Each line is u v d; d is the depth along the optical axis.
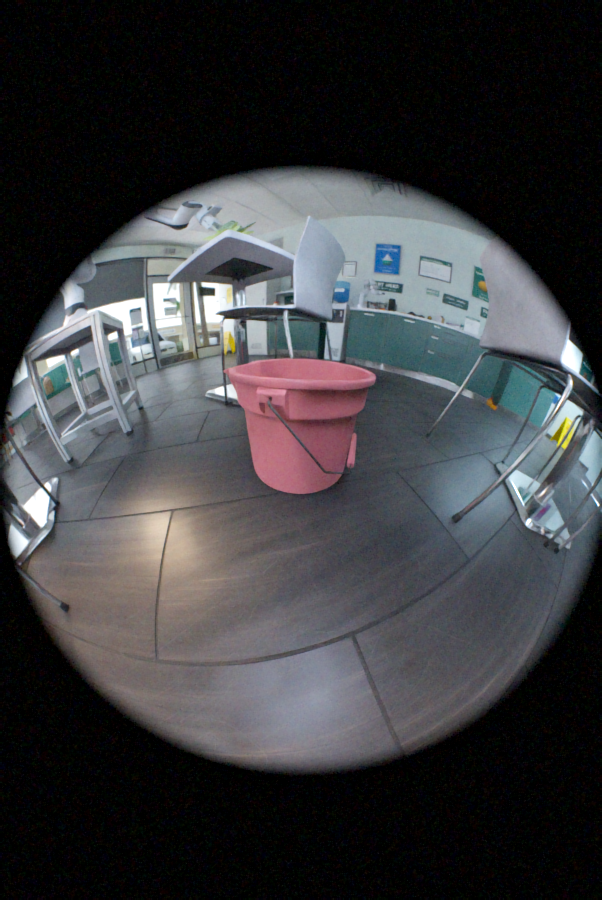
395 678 0.136
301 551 0.301
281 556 0.292
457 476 0.485
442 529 0.334
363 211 0.959
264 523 0.342
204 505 0.367
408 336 1.900
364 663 0.162
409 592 0.239
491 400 1.888
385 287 1.911
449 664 0.130
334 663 0.164
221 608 0.215
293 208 1.042
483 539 0.302
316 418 0.266
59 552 0.175
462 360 1.677
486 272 0.178
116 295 1.260
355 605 0.230
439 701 0.084
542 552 0.225
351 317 2.108
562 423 1.112
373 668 0.153
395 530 0.337
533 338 0.131
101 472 0.415
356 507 0.383
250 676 0.144
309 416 0.262
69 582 0.144
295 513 0.365
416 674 0.133
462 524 0.341
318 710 0.109
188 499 0.373
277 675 0.149
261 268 0.576
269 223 1.455
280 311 0.590
